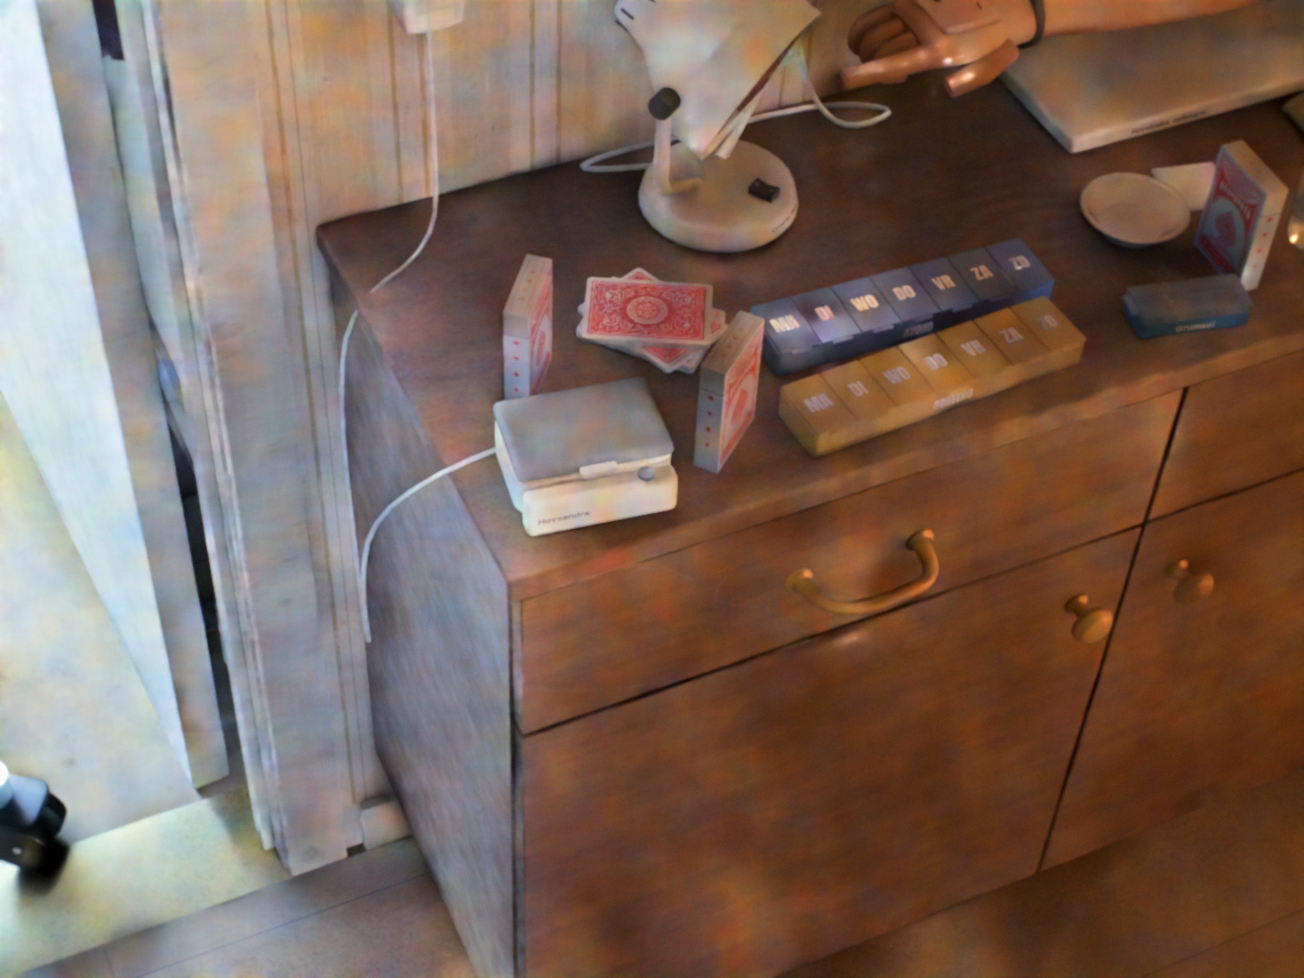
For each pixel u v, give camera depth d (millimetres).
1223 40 1727
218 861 2114
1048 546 1577
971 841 1858
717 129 1455
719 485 1394
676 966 1784
